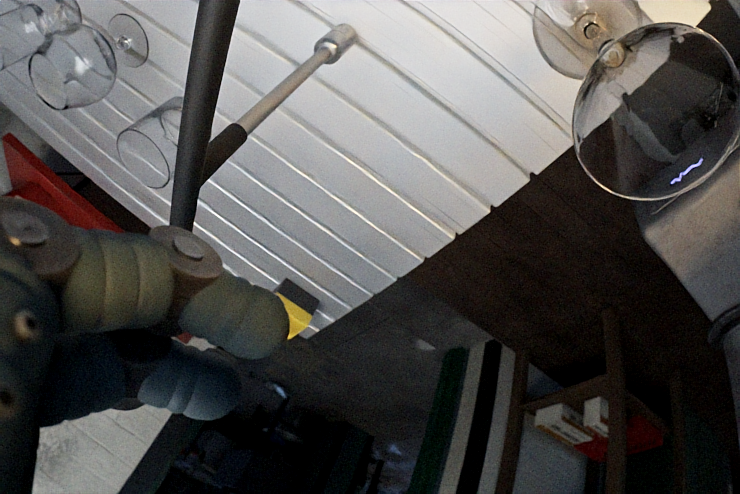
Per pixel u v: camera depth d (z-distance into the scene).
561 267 1.236
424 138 0.379
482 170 0.369
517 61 0.295
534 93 0.304
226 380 0.057
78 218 0.899
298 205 0.524
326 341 2.203
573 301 1.290
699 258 0.279
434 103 0.353
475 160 0.366
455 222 0.419
